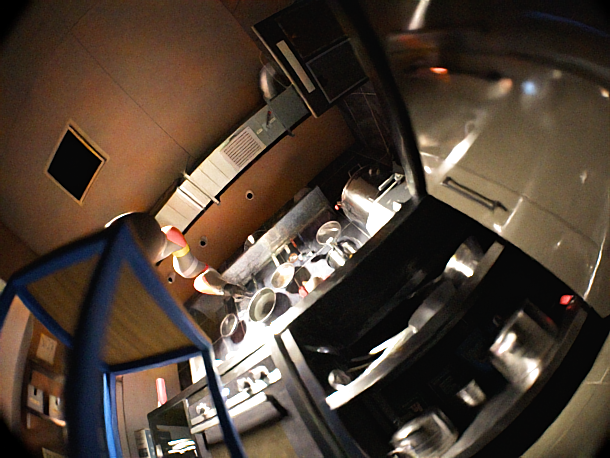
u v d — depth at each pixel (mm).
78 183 1343
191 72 1517
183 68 1457
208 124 1878
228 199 1885
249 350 706
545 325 320
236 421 541
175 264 1028
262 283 1715
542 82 141
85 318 119
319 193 1690
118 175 1620
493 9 117
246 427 513
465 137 371
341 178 1957
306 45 832
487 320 697
